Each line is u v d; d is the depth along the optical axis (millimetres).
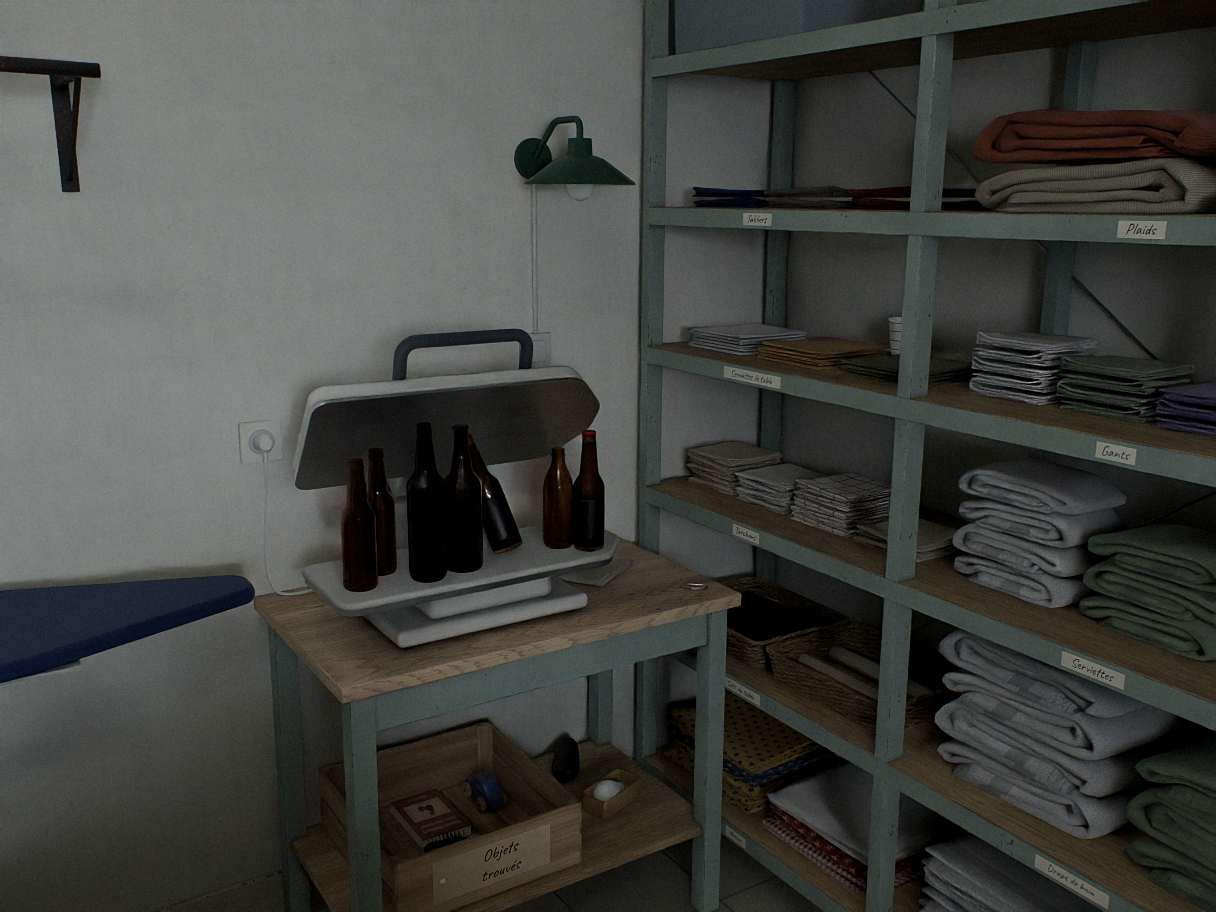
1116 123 1642
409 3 2221
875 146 2519
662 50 2479
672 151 2628
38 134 1918
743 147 2739
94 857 2206
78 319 2005
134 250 2033
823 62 2346
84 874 2202
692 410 2809
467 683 2018
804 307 2772
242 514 2233
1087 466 2162
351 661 1958
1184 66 1922
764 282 2858
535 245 2460
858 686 2337
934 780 2045
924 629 2563
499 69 2351
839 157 2615
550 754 2718
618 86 2515
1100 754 1821
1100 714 1815
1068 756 1881
